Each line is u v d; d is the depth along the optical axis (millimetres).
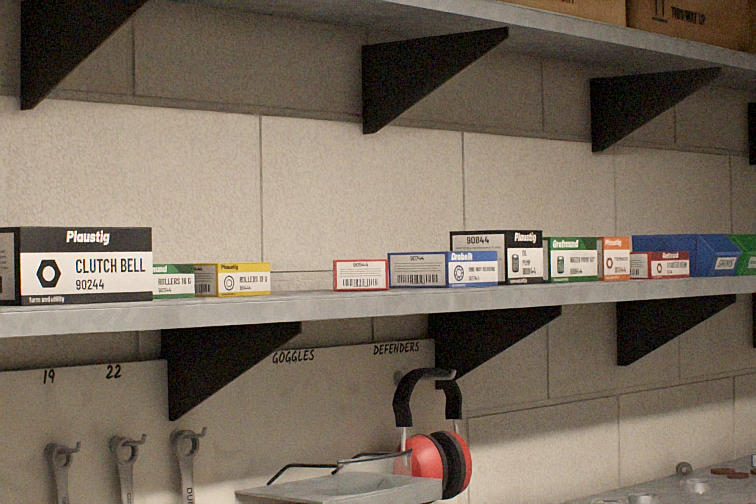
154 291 1768
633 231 2848
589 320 2728
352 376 2229
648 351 2753
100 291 1626
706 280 2524
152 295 1683
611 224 2791
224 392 2036
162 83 1980
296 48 2172
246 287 1857
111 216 1912
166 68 1985
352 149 2258
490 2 2049
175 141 1996
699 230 3040
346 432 2217
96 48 1717
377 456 2023
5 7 1792
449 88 2436
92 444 1864
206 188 2036
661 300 2736
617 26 2292
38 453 1801
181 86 2005
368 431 2253
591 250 2436
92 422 1865
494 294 2075
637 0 2404
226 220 2063
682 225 2988
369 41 2292
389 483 2093
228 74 2070
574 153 2703
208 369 1913
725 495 2665
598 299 2271
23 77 1802
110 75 1915
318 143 2203
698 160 3044
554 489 2637
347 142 2250
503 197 2539
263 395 2091
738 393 3158
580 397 2708
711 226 3078
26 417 1789
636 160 2863
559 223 2662
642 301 2761
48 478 1811
